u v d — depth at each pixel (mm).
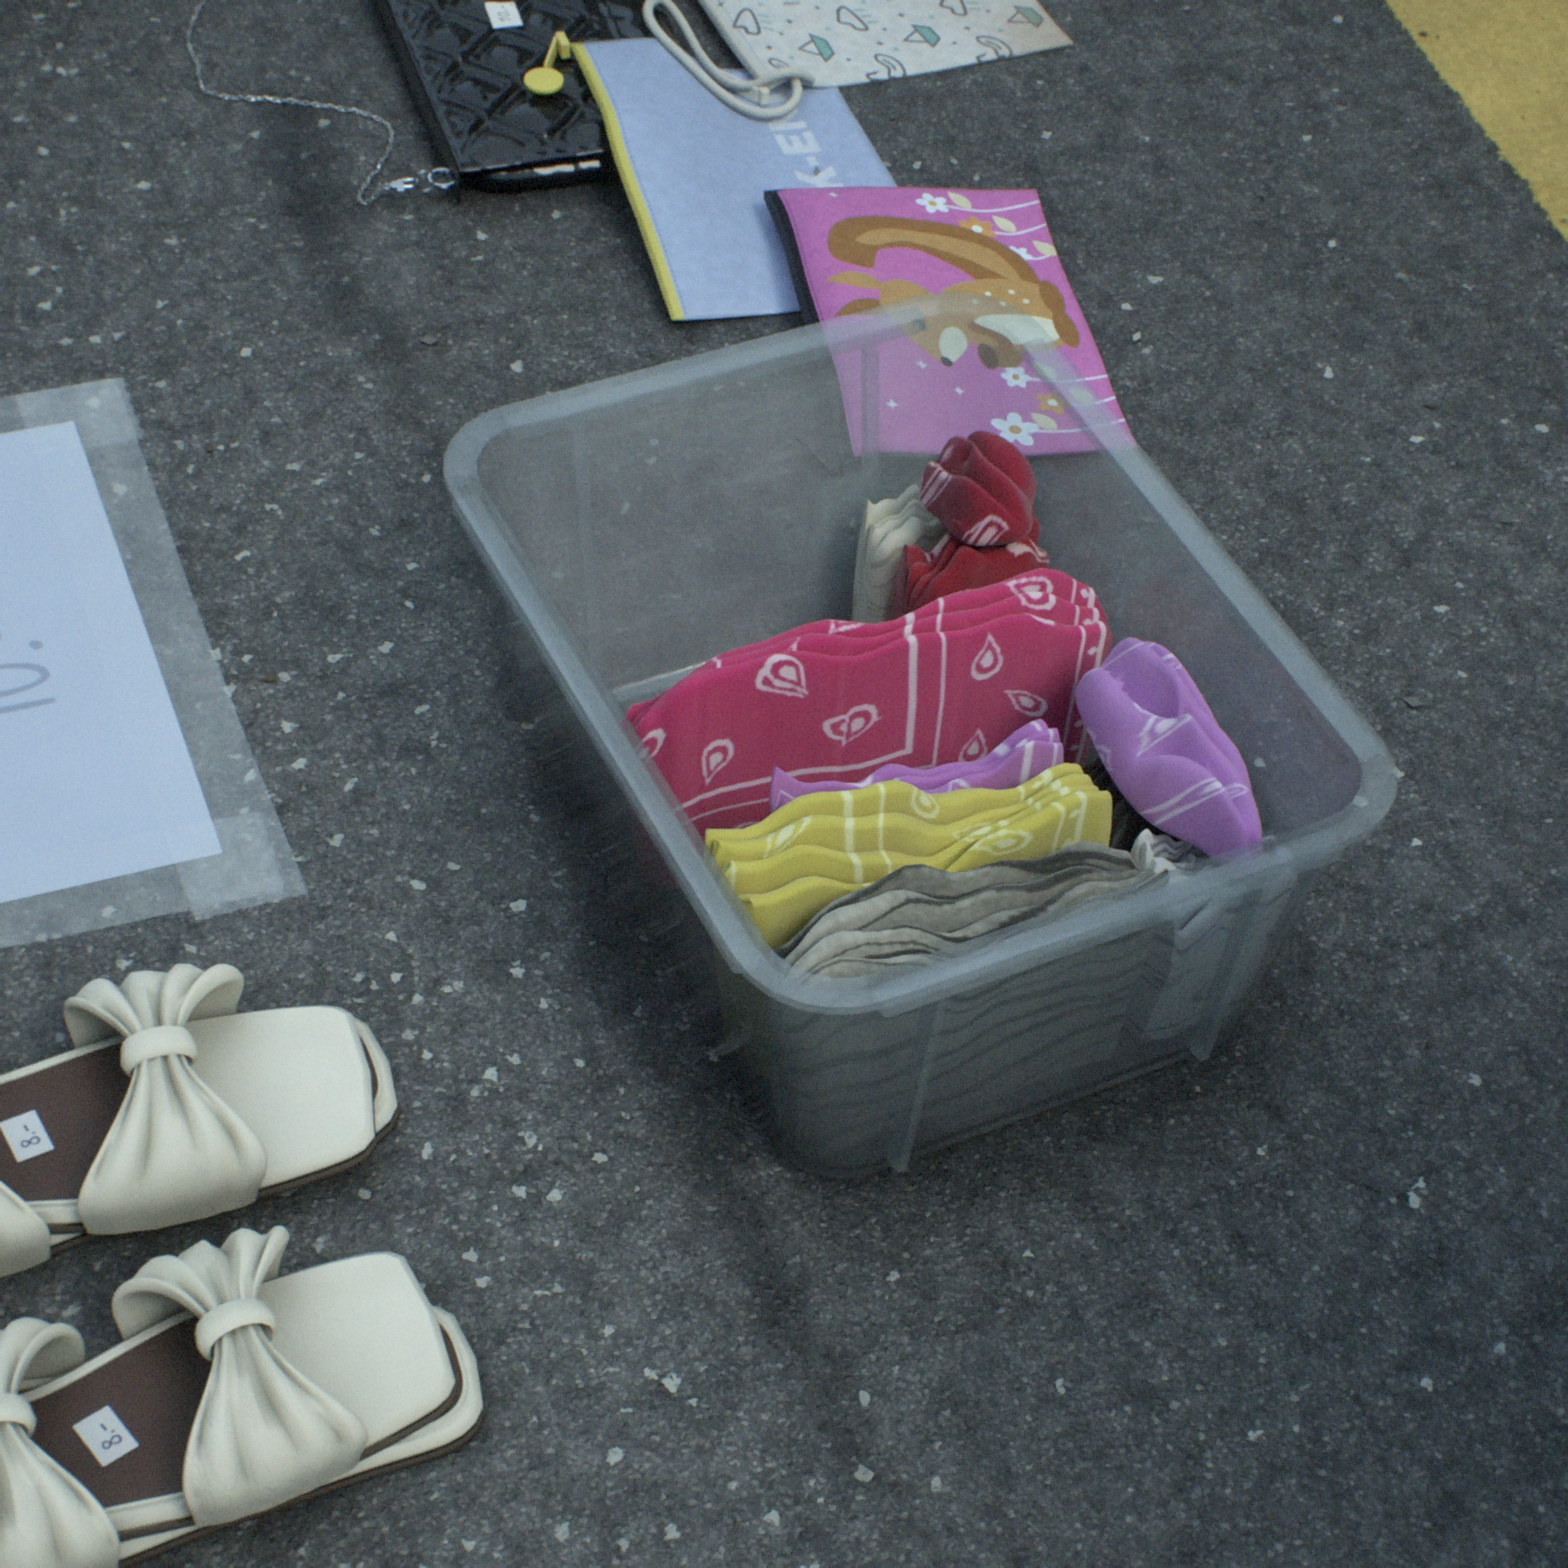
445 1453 1185
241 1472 1132
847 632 1327
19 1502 1111
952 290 1654
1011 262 1684
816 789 1288
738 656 1310
